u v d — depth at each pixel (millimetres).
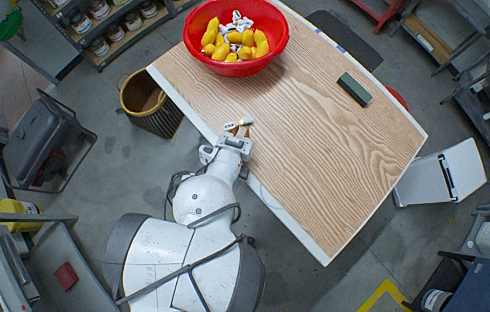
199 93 799
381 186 719
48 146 1229
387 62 1869
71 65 1819
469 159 980
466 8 1097
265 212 1560
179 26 1953
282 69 822
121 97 1348
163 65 831
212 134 765
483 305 727
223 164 576
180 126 1707
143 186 1600
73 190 1587
